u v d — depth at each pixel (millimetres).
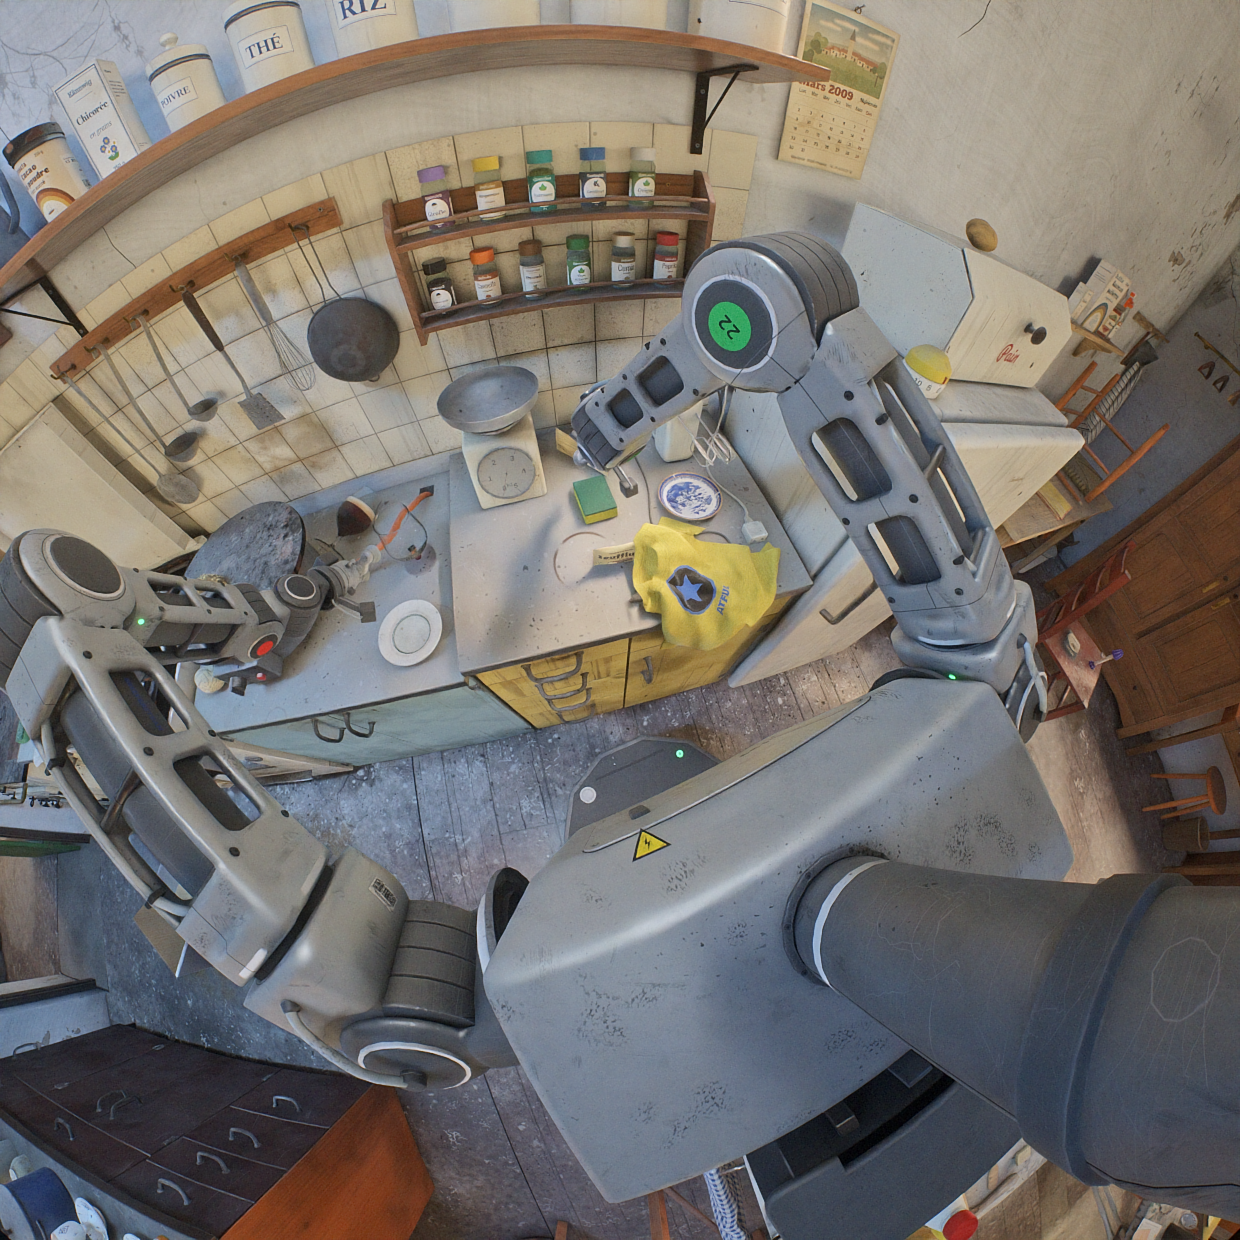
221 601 297
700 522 793
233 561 609
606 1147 80
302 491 813
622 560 724
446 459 906
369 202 374
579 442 495
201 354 436
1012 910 52
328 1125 422
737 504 819
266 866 132
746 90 324
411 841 1193
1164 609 974
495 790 1301
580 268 544
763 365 197
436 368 686
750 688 1492
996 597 192
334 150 285
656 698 1381
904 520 210
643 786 1090
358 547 823
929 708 185
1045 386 1084
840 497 228
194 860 113
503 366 688
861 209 384
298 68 136
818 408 197
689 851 162
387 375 658
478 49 178
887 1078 95
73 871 788
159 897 97
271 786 1230
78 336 257
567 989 119
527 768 1343
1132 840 977
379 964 137
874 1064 92
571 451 851
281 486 772
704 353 221
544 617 690
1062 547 1675
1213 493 642
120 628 138
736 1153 76
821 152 412
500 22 160
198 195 233
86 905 731
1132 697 1182
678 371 263
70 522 458
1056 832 134
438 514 865
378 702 669
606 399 351
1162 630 992
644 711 1450
